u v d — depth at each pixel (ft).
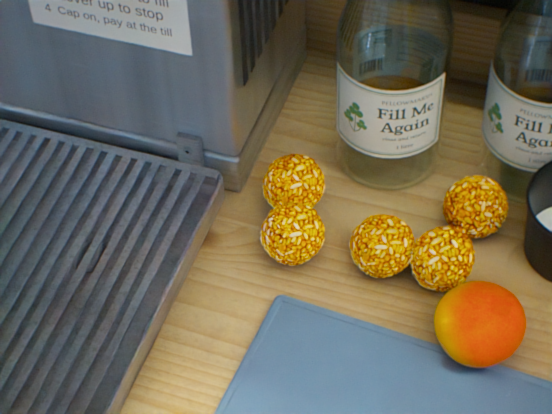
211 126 3.093
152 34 2.911
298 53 3.446
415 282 3.051
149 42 2.936
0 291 3.005
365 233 2.977
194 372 2.942
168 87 3.038
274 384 2.897
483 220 3.017
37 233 3.114
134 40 2.949
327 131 3.376
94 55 3.047
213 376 2.931
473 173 3.247
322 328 2.981
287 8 3.225
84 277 3.121
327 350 2.942
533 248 2.992
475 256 3.084
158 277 3.104
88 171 3.219
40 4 2.972
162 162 3.219
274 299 3.043
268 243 3.041
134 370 2.896
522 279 3.032
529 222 2.965
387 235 2.962
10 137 3.314
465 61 3.387
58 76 3.160
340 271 3.088
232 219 3.216
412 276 3.062
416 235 3.138
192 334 3.008
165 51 2.942
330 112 3.418
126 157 3.239
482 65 3.376
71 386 2.826
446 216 3.076
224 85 2.959
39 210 3.267
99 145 3.272
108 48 3.008
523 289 3.014
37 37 3.072
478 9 3.280
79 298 2.974
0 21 3.077
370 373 2.895
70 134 3.331
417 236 3.136
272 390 2.887
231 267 3.122
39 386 2.833
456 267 2.913
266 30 3.087
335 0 3.388
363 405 2.845
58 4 2.949
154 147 3.242
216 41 2.854
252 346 2.965
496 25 3.253
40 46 3.095
